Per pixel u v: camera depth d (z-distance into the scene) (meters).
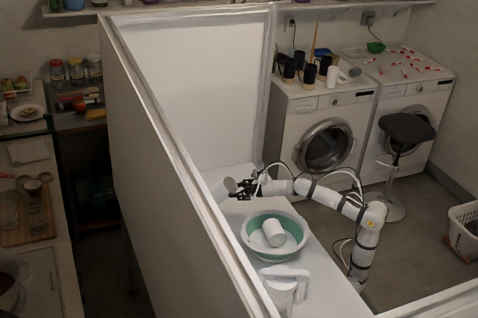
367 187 3.744
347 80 3.177
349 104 3.177
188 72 2.135
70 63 2.874
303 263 2.003
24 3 2.683
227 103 2.313
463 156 3.590
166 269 1.348
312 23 3.536
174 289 1.288
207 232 0.879
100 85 2.988
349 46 3.795
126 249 2.528
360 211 1.866
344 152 3.365
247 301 0.755
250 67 2.249
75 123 2.611
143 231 1.641
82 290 2.734
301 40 3.583
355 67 3.248
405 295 2.867
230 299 0.814
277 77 3.144
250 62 2.234
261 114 2.382
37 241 1.808
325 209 3.489
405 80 3.264
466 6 3.316
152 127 1.183
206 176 2.455
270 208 2.282
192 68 2.132
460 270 3.066
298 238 2.067
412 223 3.423
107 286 2.772
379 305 2.793
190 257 1.041
